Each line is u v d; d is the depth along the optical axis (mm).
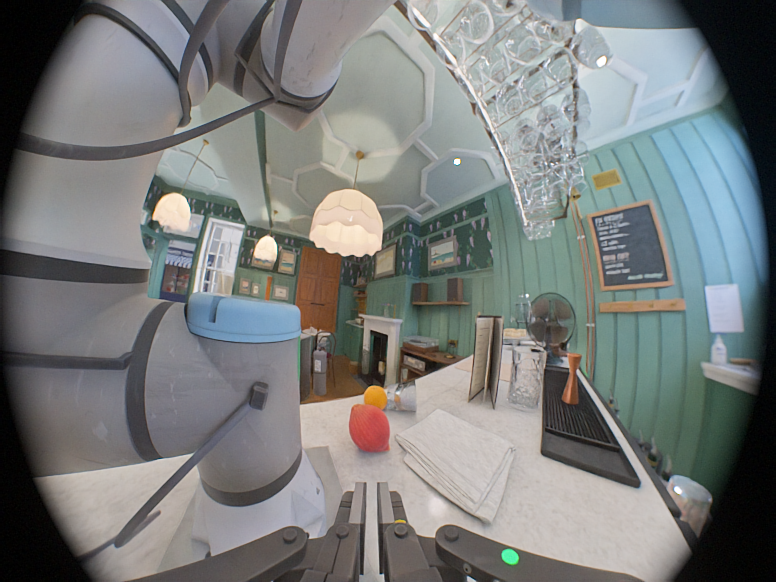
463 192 1942
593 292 715
